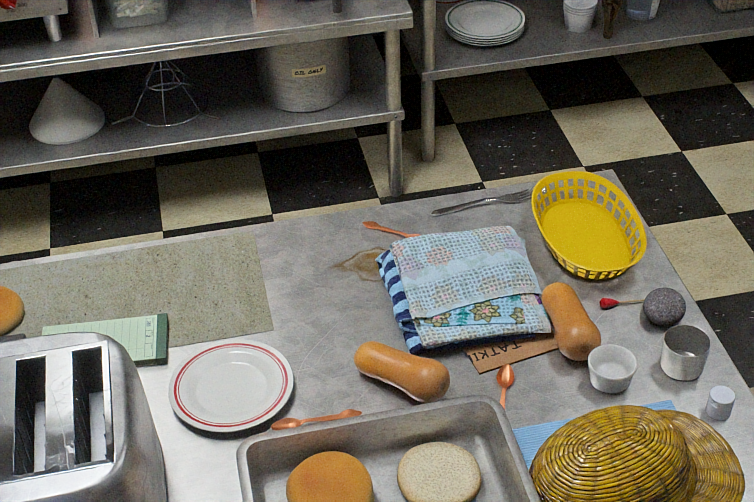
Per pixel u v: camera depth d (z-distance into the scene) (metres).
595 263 1.661
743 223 3.109
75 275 1.671
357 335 1.565
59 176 3.346
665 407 1.450
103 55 2.707
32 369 1.297
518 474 1.305
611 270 1.588
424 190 3.254
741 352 2.746
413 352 1.528
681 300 1.559
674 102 3.559
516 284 1.574
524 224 1.736
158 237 3.125
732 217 3.130
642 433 1.294
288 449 1.365
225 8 2.848
